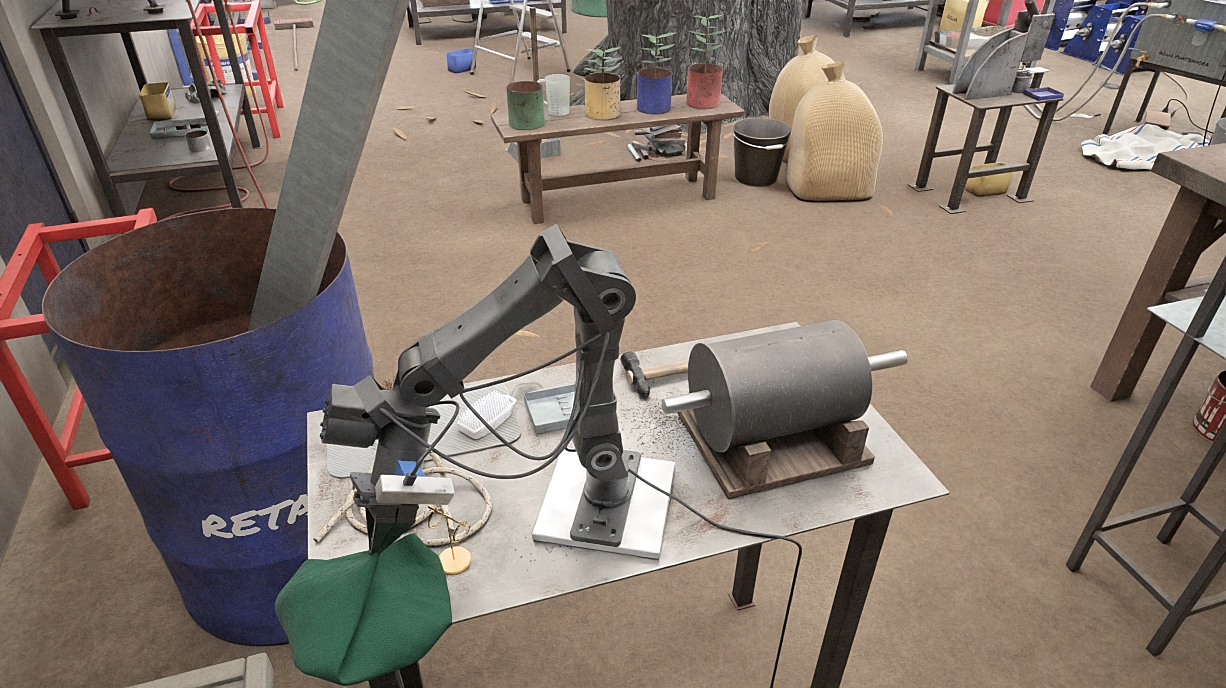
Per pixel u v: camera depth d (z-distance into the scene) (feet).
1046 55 19.659
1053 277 10.955
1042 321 10.069
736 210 12.585
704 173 12.740
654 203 12.774
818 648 6.284
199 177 13.497
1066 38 19.960
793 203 12.801
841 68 12.017
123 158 11.175
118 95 12.684
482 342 3.139
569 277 3.030
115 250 5.753
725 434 3.966
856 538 4.500
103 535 7.174
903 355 4.349
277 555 5.748
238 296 6.530
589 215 12.415
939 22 22.230
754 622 6.474
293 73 18.169
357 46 3.802
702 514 3.960
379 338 9.690
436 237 11.802
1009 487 7.717
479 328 3.114
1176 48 13.859
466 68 18.341
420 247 11.551
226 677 5.779
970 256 11.421
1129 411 8.651
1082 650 6.282
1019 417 8.560
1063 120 15.953
